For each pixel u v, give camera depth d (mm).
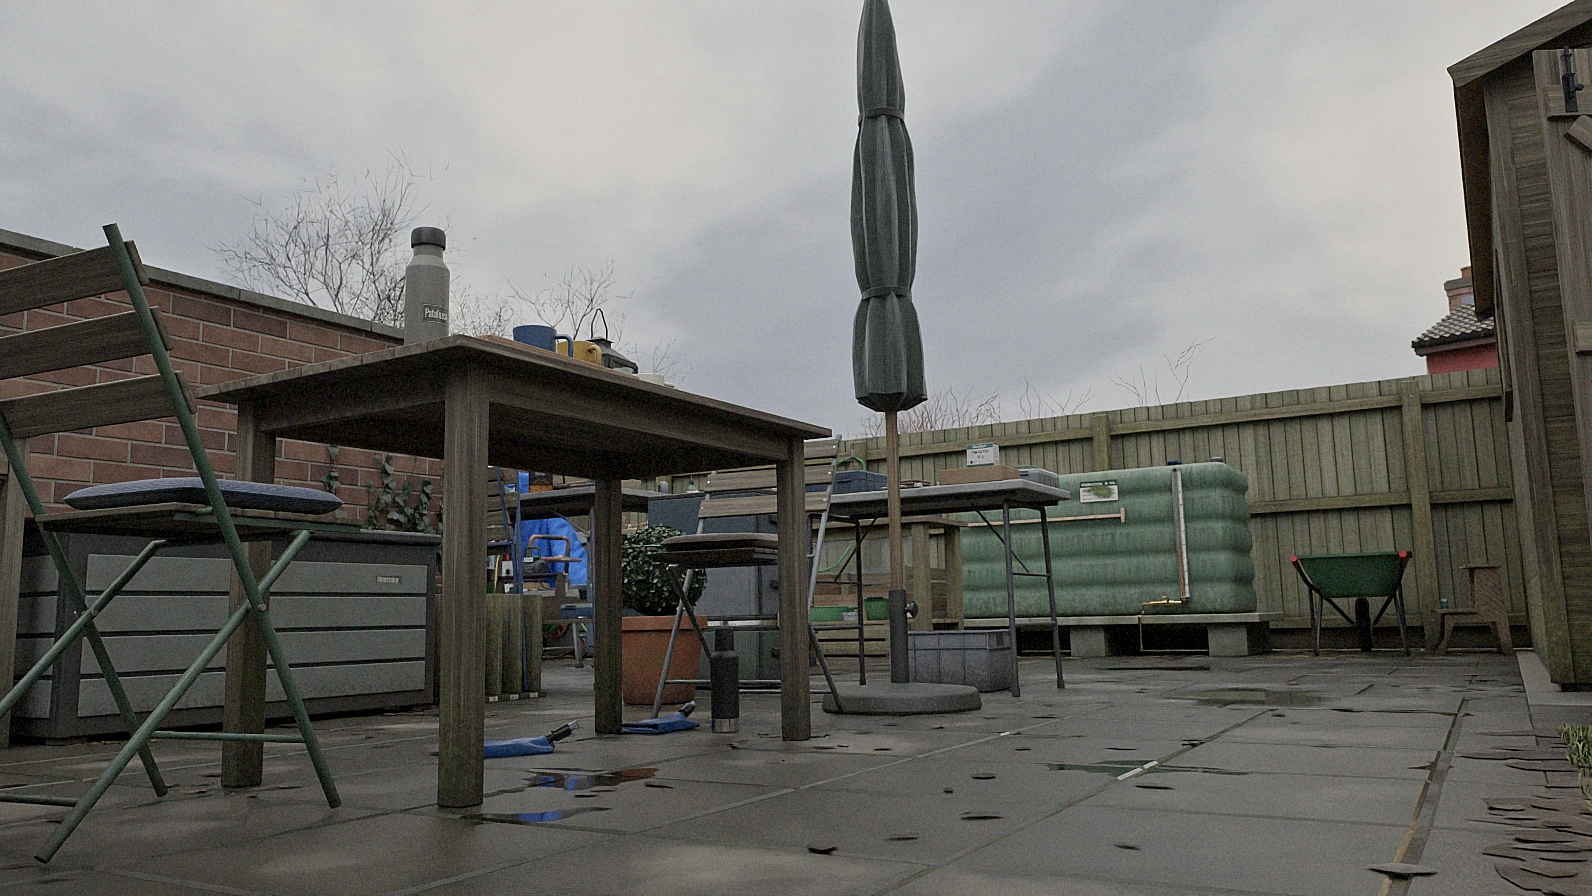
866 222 3682
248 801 1929
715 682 2924
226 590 3358
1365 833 1439
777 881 1251
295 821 1717
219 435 4057
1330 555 6505
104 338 1632
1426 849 1338
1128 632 7761
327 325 4481
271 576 1747
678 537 3120
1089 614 7396
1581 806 1586
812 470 3402
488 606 4410
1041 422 8771
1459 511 7274
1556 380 3661
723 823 1621
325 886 1277
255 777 2124
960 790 1871
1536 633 5285
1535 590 4716
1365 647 6988
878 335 3628
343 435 2375
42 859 1414
